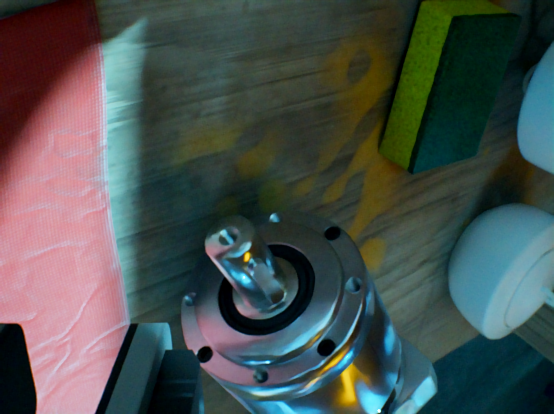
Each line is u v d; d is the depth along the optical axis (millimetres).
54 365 375
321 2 368
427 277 597
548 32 527
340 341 349
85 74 301
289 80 382
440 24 402
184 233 391
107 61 307
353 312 355
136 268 381
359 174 464
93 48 297
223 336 365
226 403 503
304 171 428
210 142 370
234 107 368
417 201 526
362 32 399
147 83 326
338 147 437
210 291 383
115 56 308
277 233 390
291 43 370
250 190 407
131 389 112
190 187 377
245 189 404
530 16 500
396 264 553
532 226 554
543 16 511
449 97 424
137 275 384
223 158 381
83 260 352
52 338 365
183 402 116
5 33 267
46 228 328
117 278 373
